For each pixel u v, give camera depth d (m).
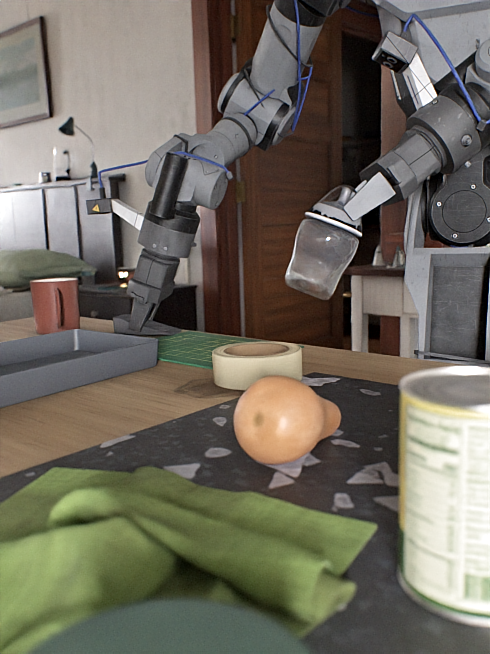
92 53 3.474
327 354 0.890
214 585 0.317
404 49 0.774
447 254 0.944
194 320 3.185
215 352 0.743
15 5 3.876
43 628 0.282
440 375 0.344
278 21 1.052
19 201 3.998
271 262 3.304
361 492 0.438
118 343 0.899
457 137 0.764
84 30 3.489
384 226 2.465
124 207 1.043
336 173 3.654
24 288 3.310
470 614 0.294
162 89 3.167
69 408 0.666
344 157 5.974
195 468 0.490
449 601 0.298
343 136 5.760
